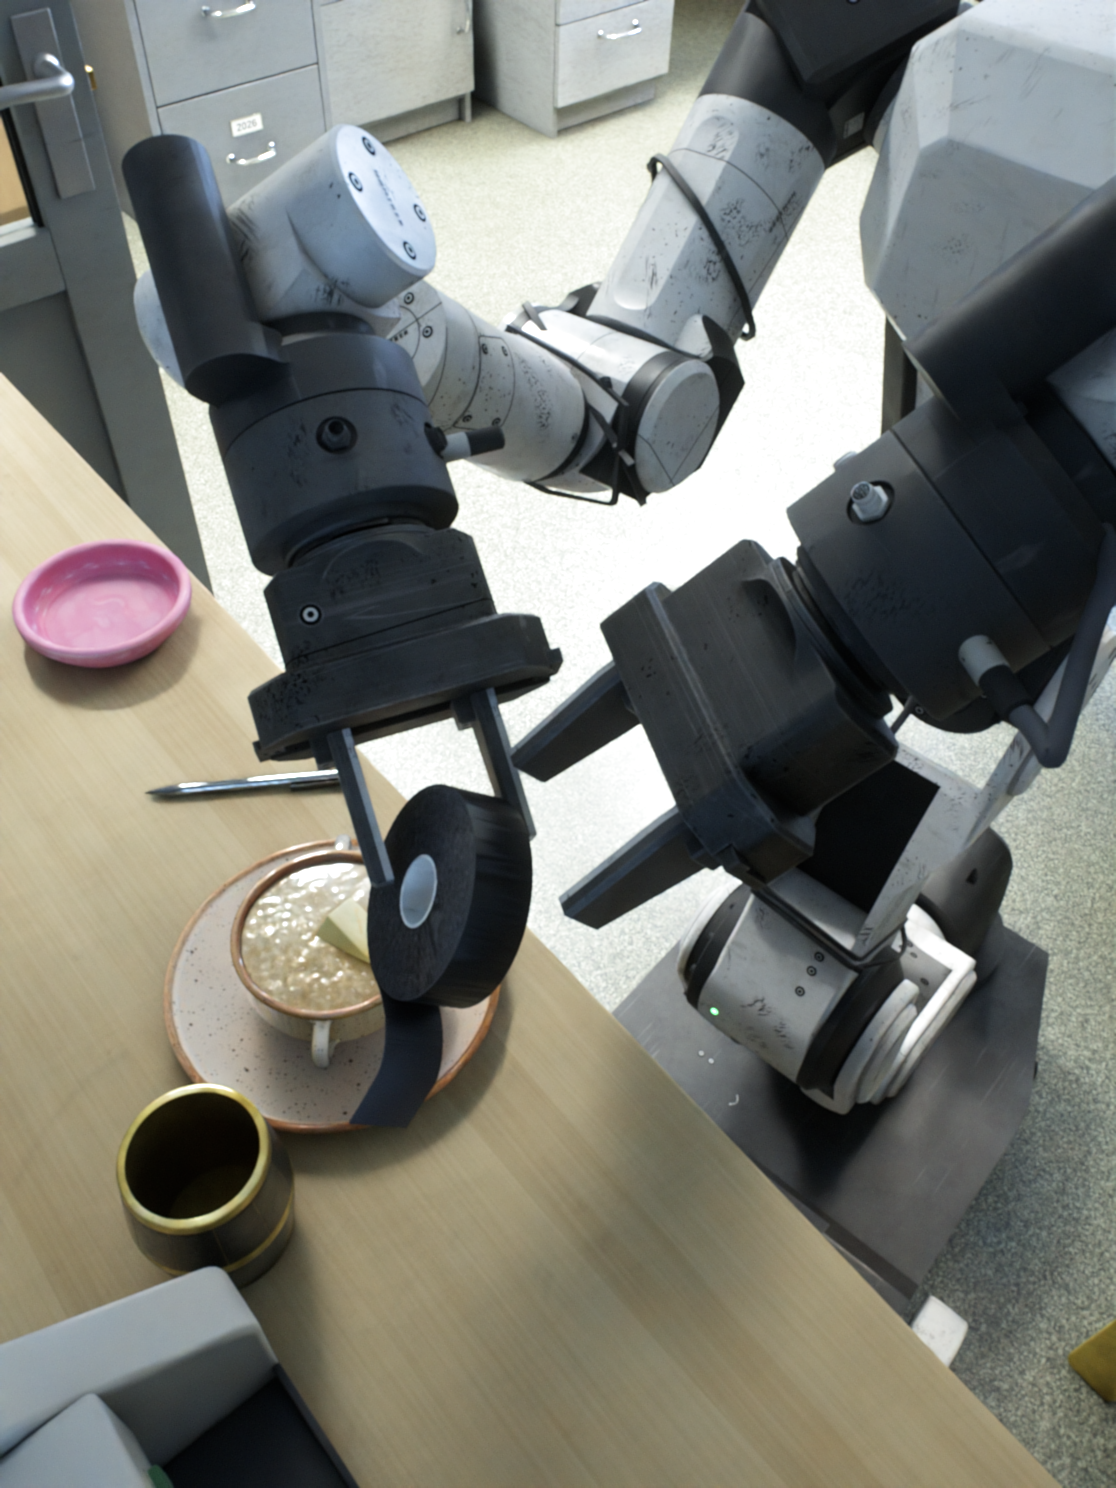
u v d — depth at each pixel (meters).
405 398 0.496
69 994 0.725
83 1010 0.719
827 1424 0.589
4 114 1.277
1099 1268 1.525
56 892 0.771
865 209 0.736
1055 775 2.038
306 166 0.485
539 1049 0.711
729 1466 0.577
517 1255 0.636
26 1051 0.701
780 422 2.659
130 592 0.936
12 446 1.062
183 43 2.744
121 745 0.849
